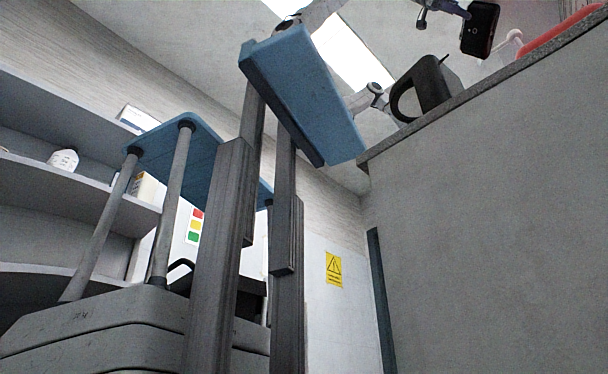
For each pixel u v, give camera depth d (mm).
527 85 544
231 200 756
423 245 560
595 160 430
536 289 422
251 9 1985
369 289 3195
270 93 1006
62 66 1715
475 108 599
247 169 853
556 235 430
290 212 1030
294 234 1011
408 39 2252
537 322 405
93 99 1744
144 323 584
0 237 1291
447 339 473
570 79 496
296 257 985
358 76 2440
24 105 1355
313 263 2690
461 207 541
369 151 740
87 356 570
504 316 435
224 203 758
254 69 933
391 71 2463
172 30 2039
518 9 1043
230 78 2398
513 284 443
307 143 1198
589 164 433
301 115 1088
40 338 640
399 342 520
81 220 1453
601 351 352
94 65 1836
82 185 1250
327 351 2416
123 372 527
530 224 459
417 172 630
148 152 997
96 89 1781
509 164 514
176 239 1835
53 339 627
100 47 1915
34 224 1353
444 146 612
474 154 564
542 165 478
